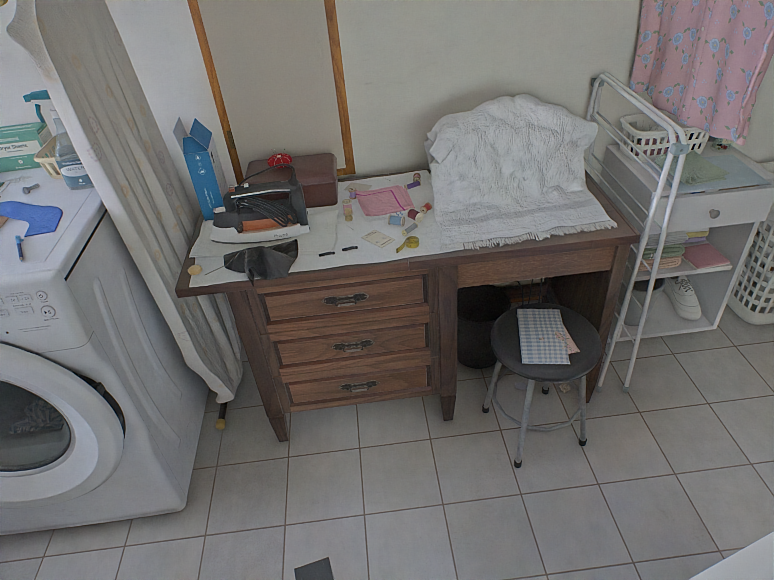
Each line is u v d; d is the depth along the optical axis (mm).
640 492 1732
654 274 1692
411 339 1719
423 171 1908
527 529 1668
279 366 1745
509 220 1618
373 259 1523
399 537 1678
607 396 2034
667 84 1750
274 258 1479
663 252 1975
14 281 1204
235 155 1917
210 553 1684
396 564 1616
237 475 1891
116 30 1579
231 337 2171
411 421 2012
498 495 1761
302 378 1780
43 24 1204
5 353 1235
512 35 1775
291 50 1706
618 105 1957
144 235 1543
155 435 1626
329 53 1722
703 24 1548
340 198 1806
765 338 2197
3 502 1555
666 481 1754
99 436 1421
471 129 1603
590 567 1569
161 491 1681
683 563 1557
